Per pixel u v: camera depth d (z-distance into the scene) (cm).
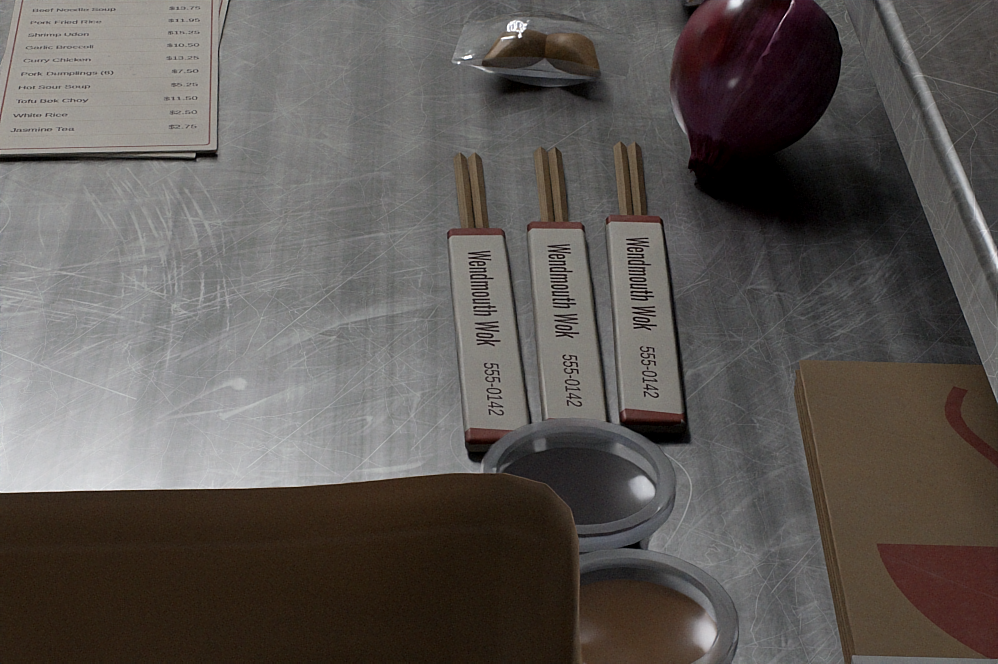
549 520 35.6
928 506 73.6
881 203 94.0
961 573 70.7
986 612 69.1
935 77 55.9
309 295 86.6
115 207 92.0
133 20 106.5
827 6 110.7
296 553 35.8
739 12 93.4
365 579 36.4
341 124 98.7
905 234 91.9
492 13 108.9
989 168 51.9
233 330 84.4
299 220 91.5
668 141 98.2
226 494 35.0
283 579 36.1
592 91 102.1
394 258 89.1
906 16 58.9
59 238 89.7
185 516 35.2
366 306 86.1
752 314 86.3
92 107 98.8
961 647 67.7
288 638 36.8
